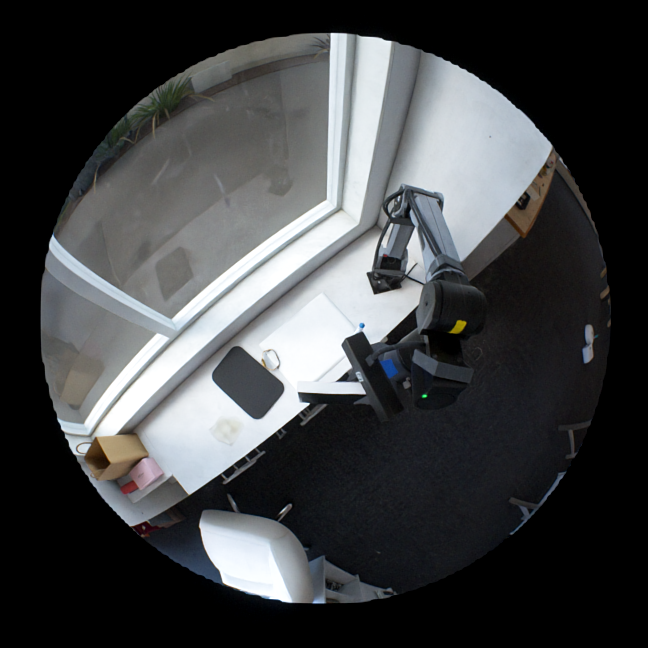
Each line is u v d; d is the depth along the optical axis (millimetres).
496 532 1164
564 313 1721
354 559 1213
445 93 311
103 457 572
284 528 939
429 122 415
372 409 1535
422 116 414
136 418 662
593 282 1857
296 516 1330
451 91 294
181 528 1224
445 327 269
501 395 1541
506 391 1548
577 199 2405
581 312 1730
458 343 295
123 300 438
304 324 808
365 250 879
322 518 1328
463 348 1637
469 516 1279
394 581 1092
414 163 555
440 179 528
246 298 732
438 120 392
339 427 1504
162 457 676
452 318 260
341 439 1484
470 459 1423
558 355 1611
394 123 452
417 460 1439
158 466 659
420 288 844
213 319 714
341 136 514
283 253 771
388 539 1266
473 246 594
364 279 850
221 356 778
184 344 693
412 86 350
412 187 416
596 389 1466
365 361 342
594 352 1602
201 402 737
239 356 774
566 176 2320
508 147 305
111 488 532
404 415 1522
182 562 1032
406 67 280
